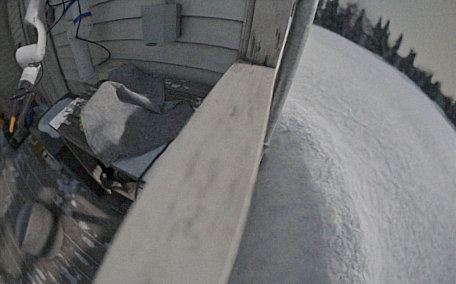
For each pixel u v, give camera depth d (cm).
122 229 15.9
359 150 118.3
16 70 104.3
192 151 25.2
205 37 52.7
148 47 61.1
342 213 54.8
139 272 13.0
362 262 36.7
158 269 13.7
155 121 47.3
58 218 75.7
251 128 30.1
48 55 78.2
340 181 69.8
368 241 45.3
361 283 29.6
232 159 25.1
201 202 20.0
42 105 153.0
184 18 49.5
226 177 22.9
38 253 43.0
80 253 67.2
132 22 53.3
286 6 36.3
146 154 40.1
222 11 44.5
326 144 92.2
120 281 11.7
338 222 52.0
